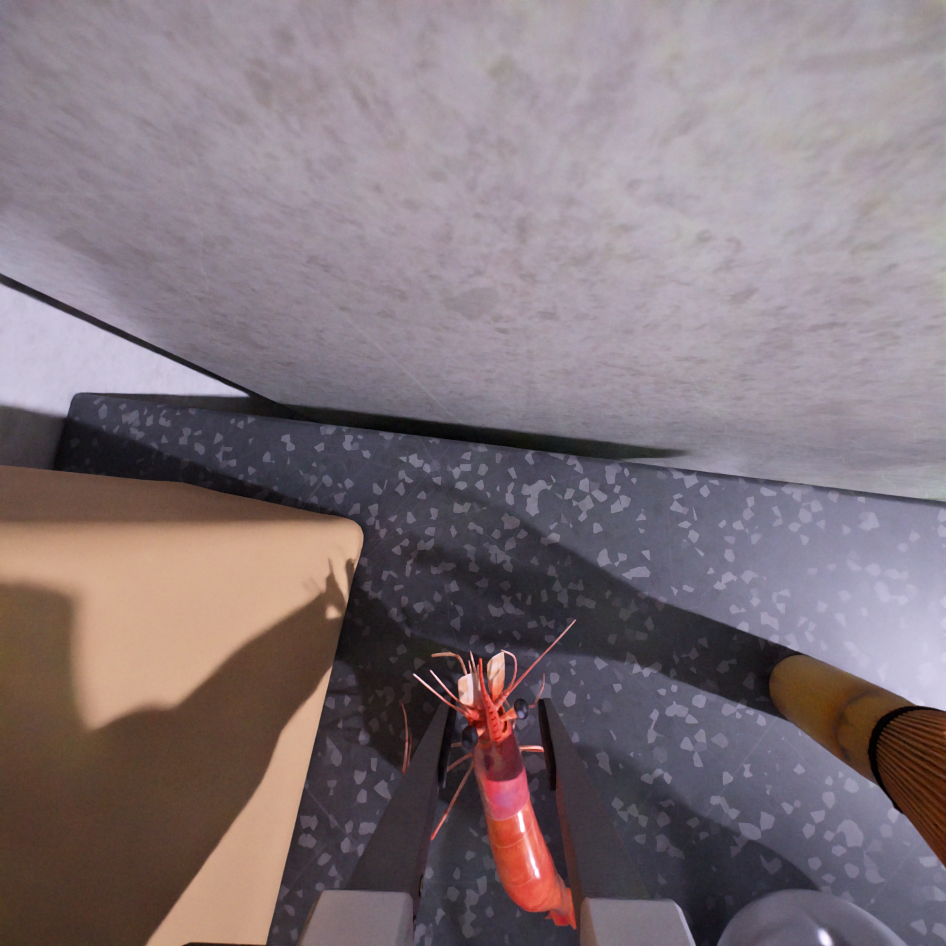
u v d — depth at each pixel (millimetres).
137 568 73
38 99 68
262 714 123
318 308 132
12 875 63
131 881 86
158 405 199
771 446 218
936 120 52
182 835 98
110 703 73
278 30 52
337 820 160
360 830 158
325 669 160
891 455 202
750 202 68
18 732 60
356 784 161
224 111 65
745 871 143
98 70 61
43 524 62
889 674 148
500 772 115
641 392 165
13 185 92
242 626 107
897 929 136
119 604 71
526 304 110
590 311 109
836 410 153
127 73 61
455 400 219
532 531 170
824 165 59
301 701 147
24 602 57
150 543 76
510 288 104
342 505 180
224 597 97
